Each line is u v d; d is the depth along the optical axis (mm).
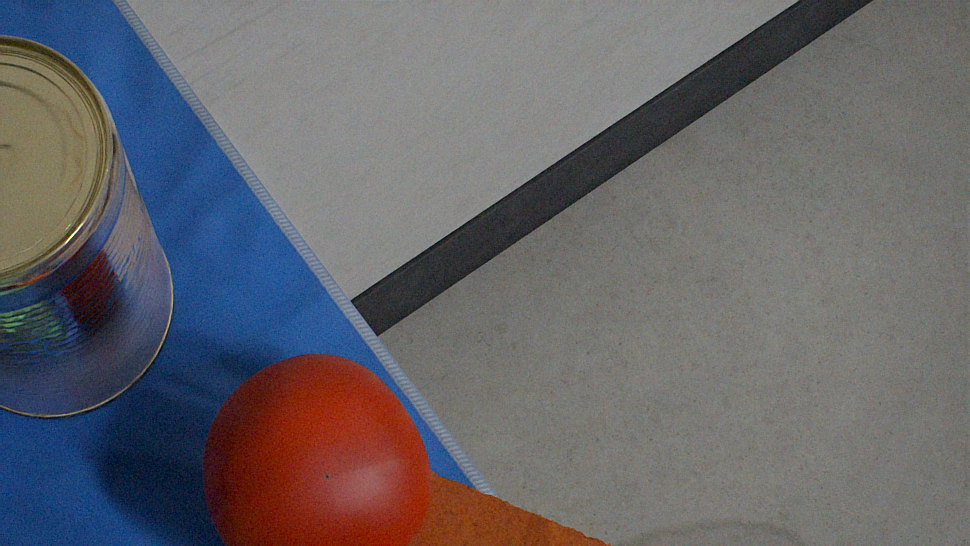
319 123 1156
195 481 567
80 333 521
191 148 607
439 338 1540
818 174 1597
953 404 1524
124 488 566
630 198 1586
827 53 1639
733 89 1608
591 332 1543
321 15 1044
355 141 1212
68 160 487
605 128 1498
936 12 1656
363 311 1467
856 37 1645
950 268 1568
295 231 597
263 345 583
